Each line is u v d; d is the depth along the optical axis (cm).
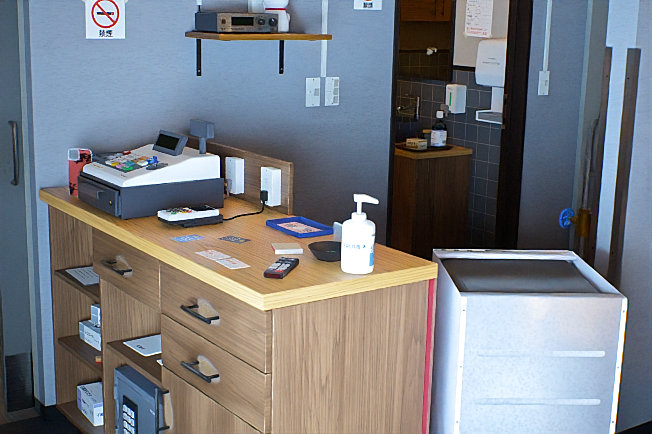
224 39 352.6
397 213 563.0
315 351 241.6
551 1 484.2
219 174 317.7
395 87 436.7
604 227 339.6
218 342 251.7
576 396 267.5
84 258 360.8
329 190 427.4
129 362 308.0
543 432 269.4
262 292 231.0
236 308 242.1
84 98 354.2
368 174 438.5
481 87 557.3
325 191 426.2
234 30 357.7
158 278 276.9
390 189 446.4
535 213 508.9
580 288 277.3
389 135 441.3
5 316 366.0
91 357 342.0
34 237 357.1
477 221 571.8
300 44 404.1
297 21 401.1
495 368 264.7
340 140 425.7
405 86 611.0
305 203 421.2
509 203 501.8
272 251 268.9
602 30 505.8
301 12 401.4
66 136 353.0
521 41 483.2
